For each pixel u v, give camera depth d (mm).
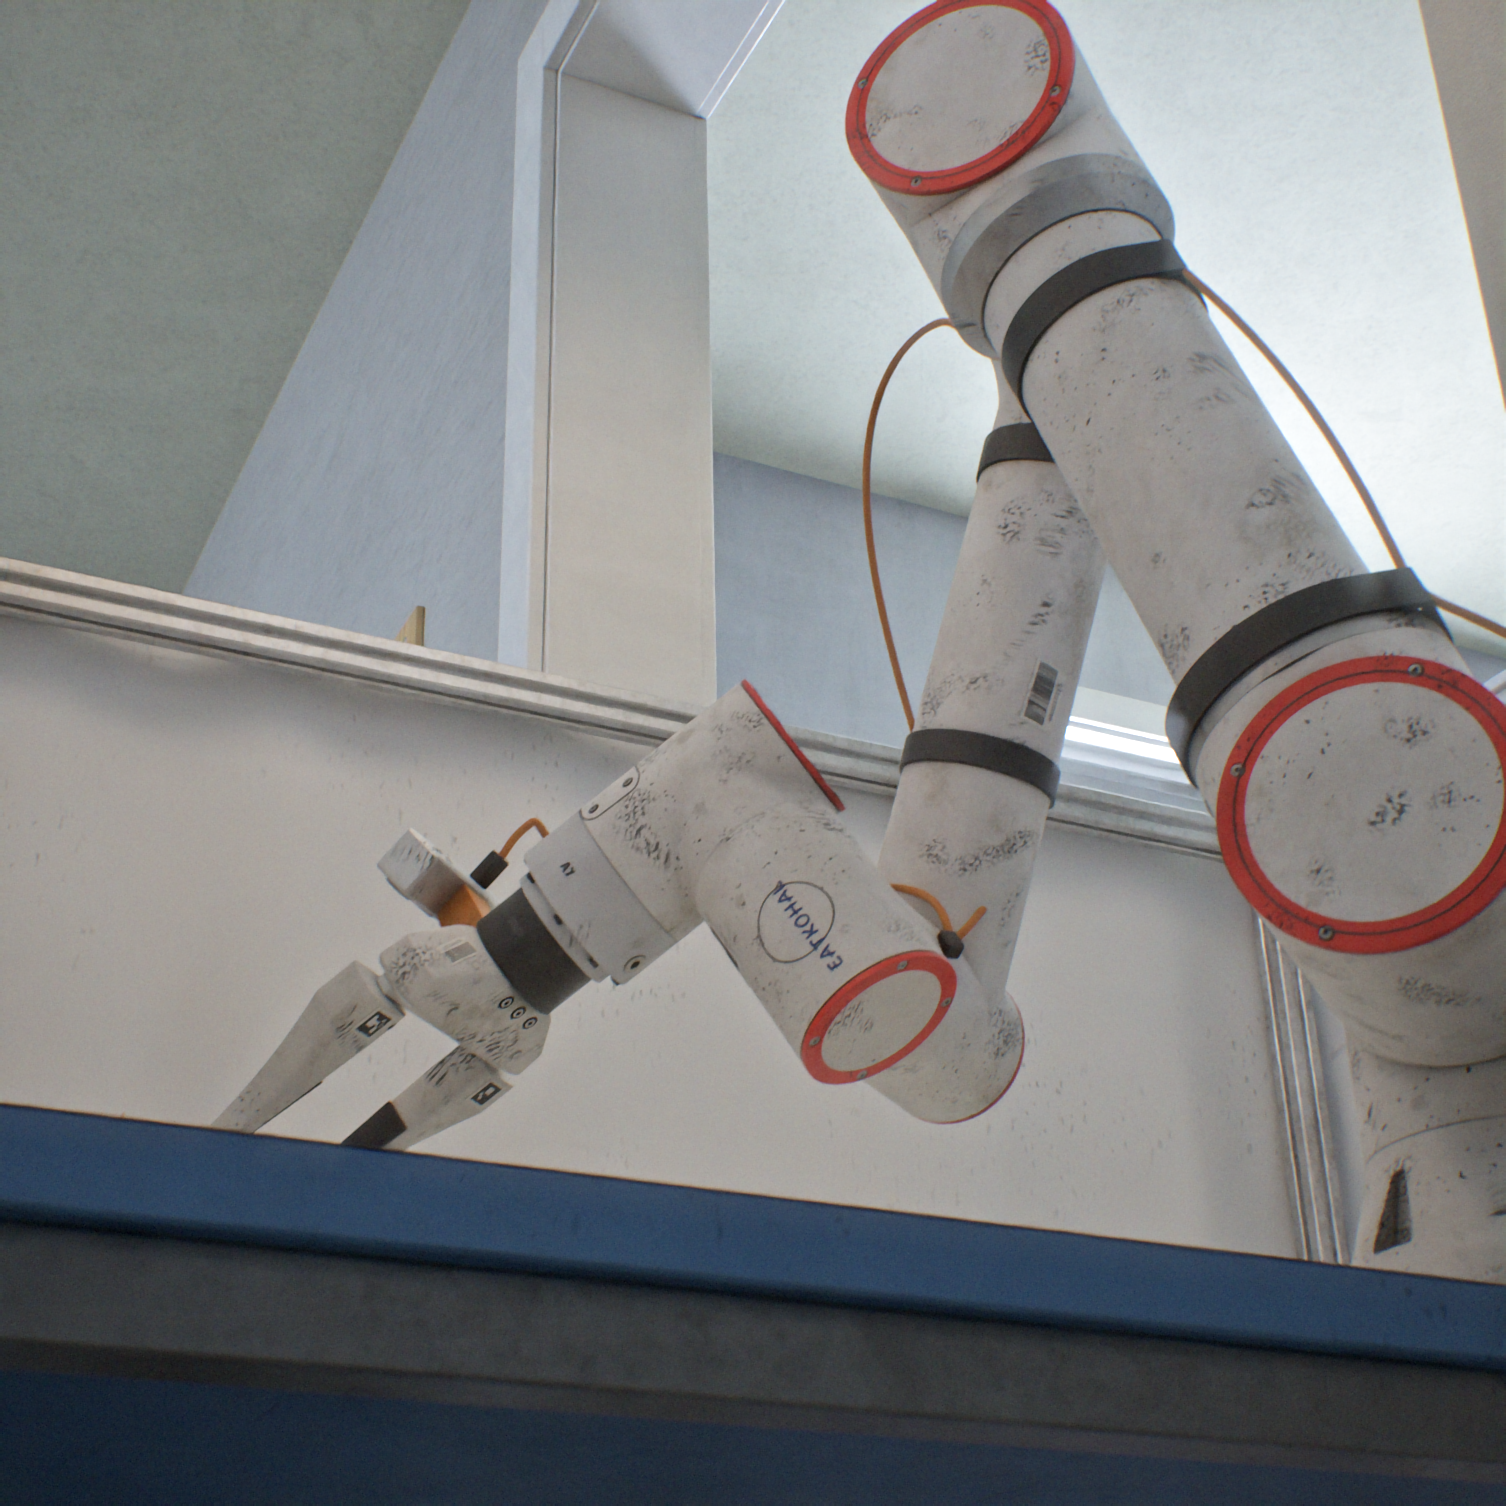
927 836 1095
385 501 2420
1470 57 860
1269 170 2747
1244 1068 1924
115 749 1591
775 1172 1679
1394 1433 751
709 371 2029
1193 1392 723
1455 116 862
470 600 2047
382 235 2683
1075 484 991
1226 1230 1828
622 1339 646
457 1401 646
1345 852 820
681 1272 652
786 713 3110
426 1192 628
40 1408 801
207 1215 598
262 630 1632
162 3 2479
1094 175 1021
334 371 2795
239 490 3262
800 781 1043
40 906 1513
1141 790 3474
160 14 2494
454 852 1669
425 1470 923
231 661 1635
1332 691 849
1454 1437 762
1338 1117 1889
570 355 1958
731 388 3121
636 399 1970
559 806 1726
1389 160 2735
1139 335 977
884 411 3175
